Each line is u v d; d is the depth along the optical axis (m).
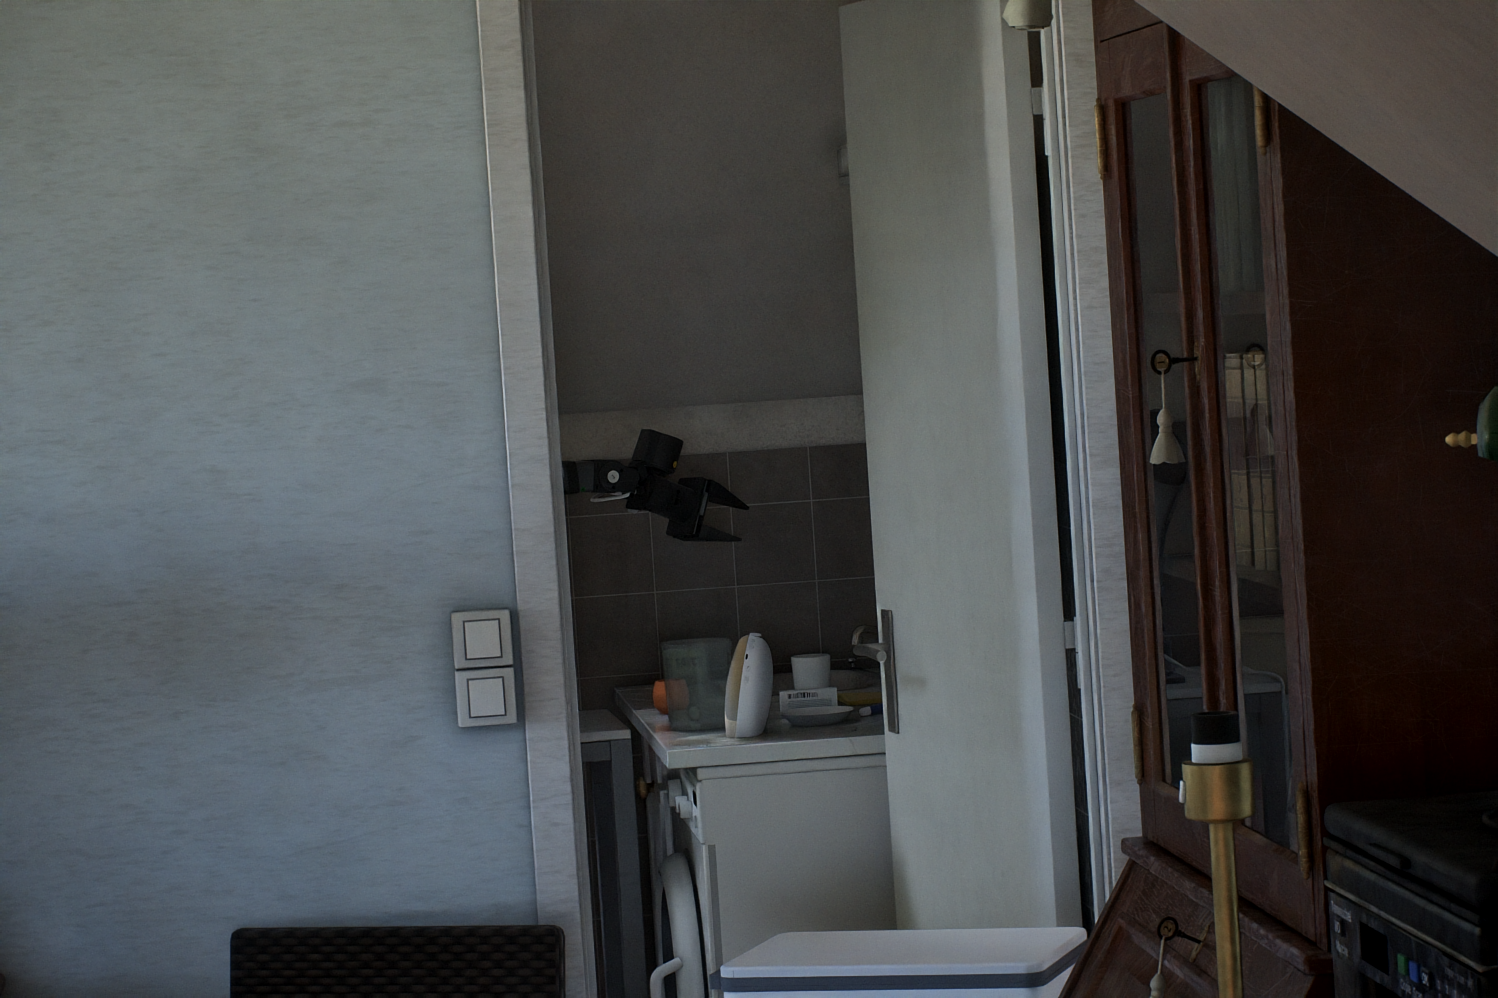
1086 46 6.124
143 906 6.051
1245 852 4.158
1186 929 4.342
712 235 7.868
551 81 7.552
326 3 6.027
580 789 6.135
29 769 6.027
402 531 6.066
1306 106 1.814
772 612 8.213
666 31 7.498
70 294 6.007
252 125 6.023
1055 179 6.169
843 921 7.051
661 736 7.237
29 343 6.004
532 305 6.061
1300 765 3.896
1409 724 3.849
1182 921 4.371
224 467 6.038
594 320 7.992
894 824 6.960
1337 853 3.437
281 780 6.063
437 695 6.080
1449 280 3.837
